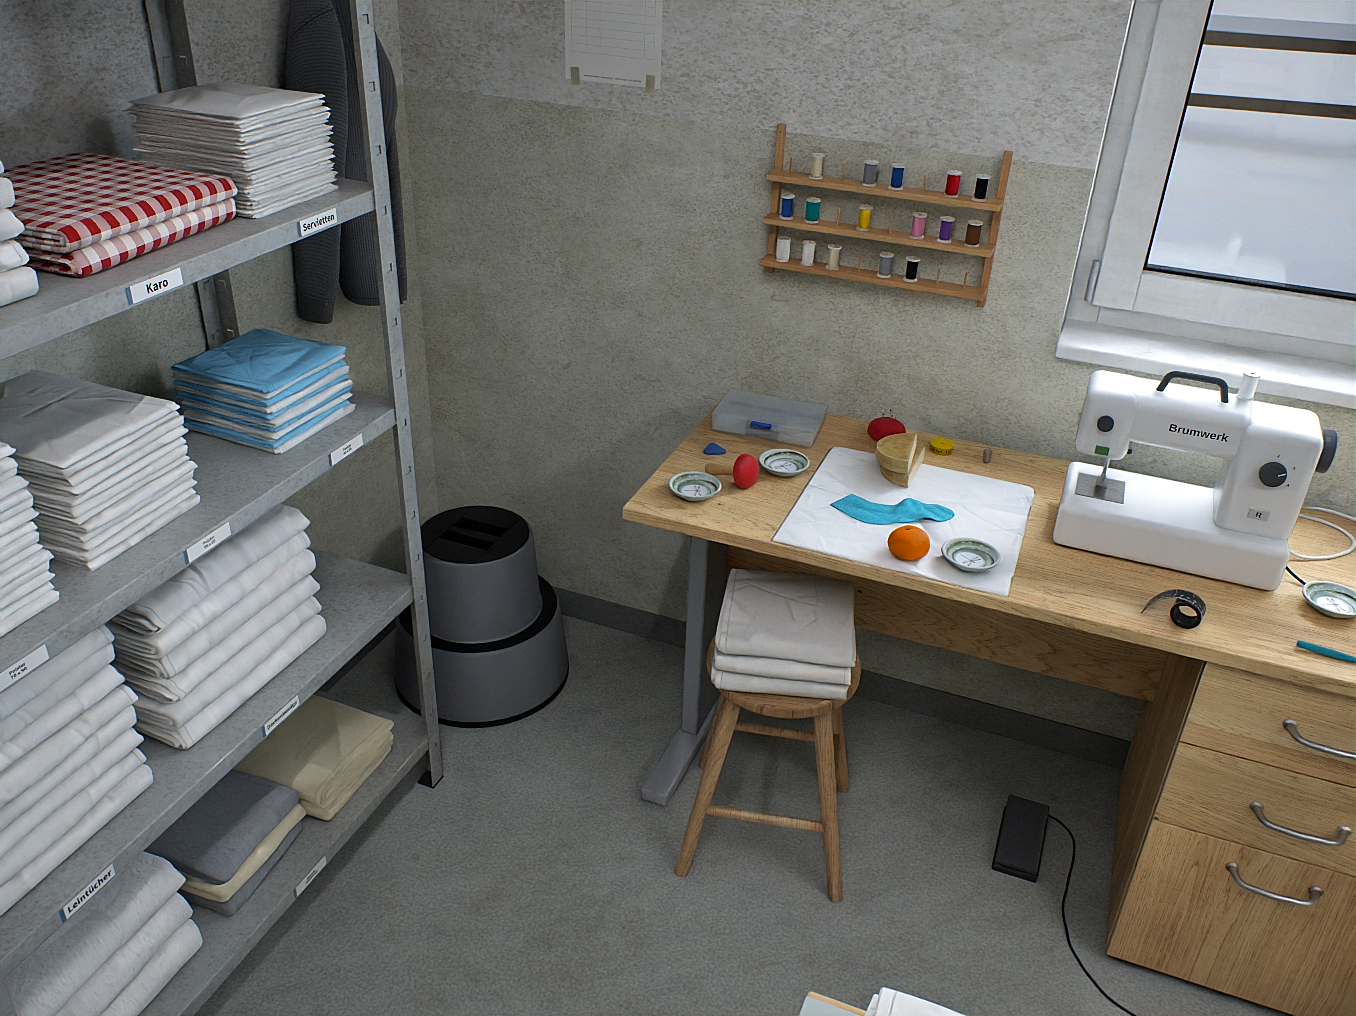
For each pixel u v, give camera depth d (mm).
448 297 2654
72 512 1445
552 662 2638
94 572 1493
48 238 1339
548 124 2357
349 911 2126
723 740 2105
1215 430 1783
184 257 1455
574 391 2642
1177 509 1892
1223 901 1921
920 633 2345
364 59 1678
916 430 2362
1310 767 1747
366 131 1770
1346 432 2046
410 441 2026
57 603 1431
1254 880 1879
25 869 1490
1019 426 2273
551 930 2107
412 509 2083
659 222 2364
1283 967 1937
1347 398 1992
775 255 2280
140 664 1666
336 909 2129
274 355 1843
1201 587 1843
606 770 2479
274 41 2056
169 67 1839
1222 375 2054
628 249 2420
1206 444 1799
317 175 1722
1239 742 1773
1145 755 2154
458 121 2432
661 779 2406
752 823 2360
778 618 2030
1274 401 2068
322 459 1803
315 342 1897
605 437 2669
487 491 2885
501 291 2591
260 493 1690
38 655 1362
